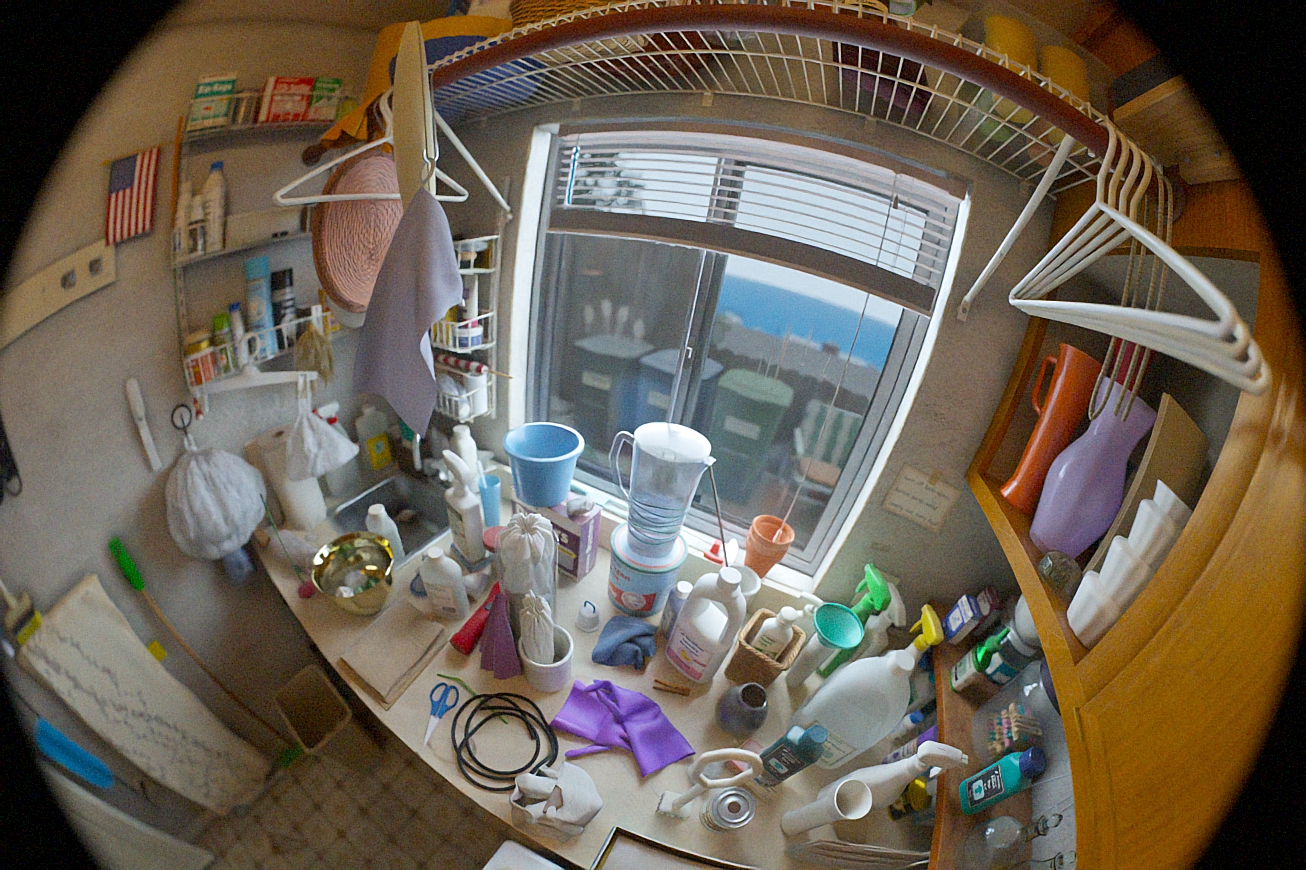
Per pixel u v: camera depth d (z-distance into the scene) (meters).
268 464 0.658
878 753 0.571
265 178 0.399
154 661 0.343
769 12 0.152
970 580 0.617
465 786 0.451
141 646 0.310
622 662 0.705
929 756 0.332
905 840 0.394
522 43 0.238
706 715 0.647
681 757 0.558
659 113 0.490
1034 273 0.255
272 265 0.549
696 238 0.605
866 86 0.277
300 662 0.947
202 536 0.469
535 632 0.562
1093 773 0.082
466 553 0.822
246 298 0.522
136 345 0.271
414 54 0.227
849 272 0.524
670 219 0.606
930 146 0.337
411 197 0.426
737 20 0.171
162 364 0.359
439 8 0.329
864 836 0.419
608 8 0.207
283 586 0.645
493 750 0.520
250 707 0.712
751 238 0.567
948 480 0.572
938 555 0.635
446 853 0.785
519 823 0.417
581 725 0.586
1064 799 0.184
